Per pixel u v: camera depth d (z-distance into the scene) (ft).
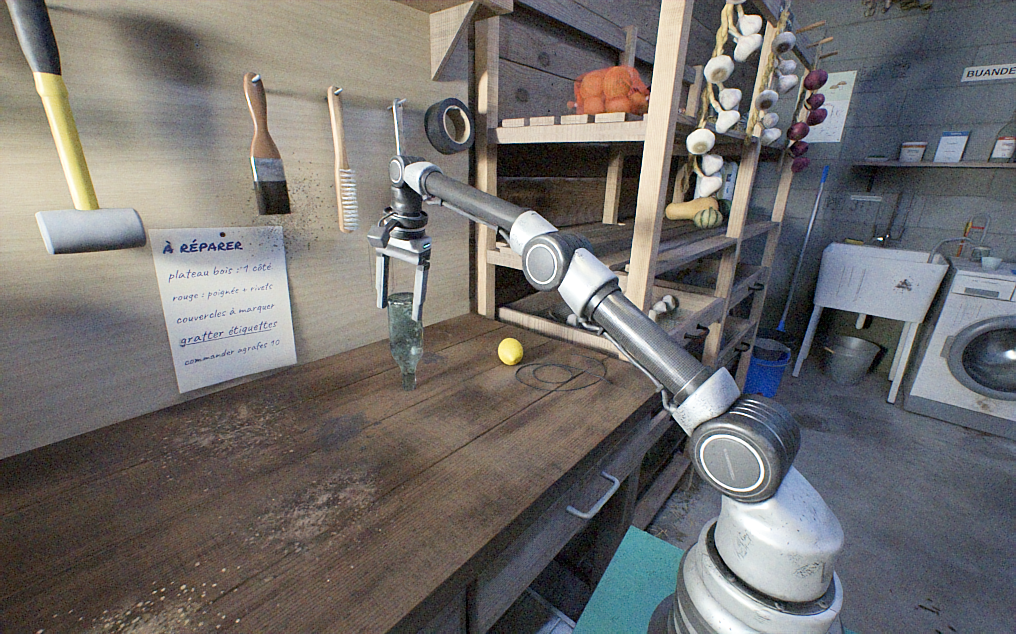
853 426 7.702
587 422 2.398
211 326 2.502
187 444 2.117
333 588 1.421
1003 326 7.011
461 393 2.664
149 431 2.208
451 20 2.975
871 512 5.737
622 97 3.289
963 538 5.362
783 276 10.735
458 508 1.769
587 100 3.455
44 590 1.386
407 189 2.105
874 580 4.768
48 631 1.267
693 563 1.393
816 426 7.679
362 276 3.186
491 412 2.467
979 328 7.191
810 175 9.905
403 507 1.766
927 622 4.331
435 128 3.149
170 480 1.878
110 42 1.935
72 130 1.803
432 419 2.382
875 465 6.680
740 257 11.265
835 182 9.645
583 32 4.492
